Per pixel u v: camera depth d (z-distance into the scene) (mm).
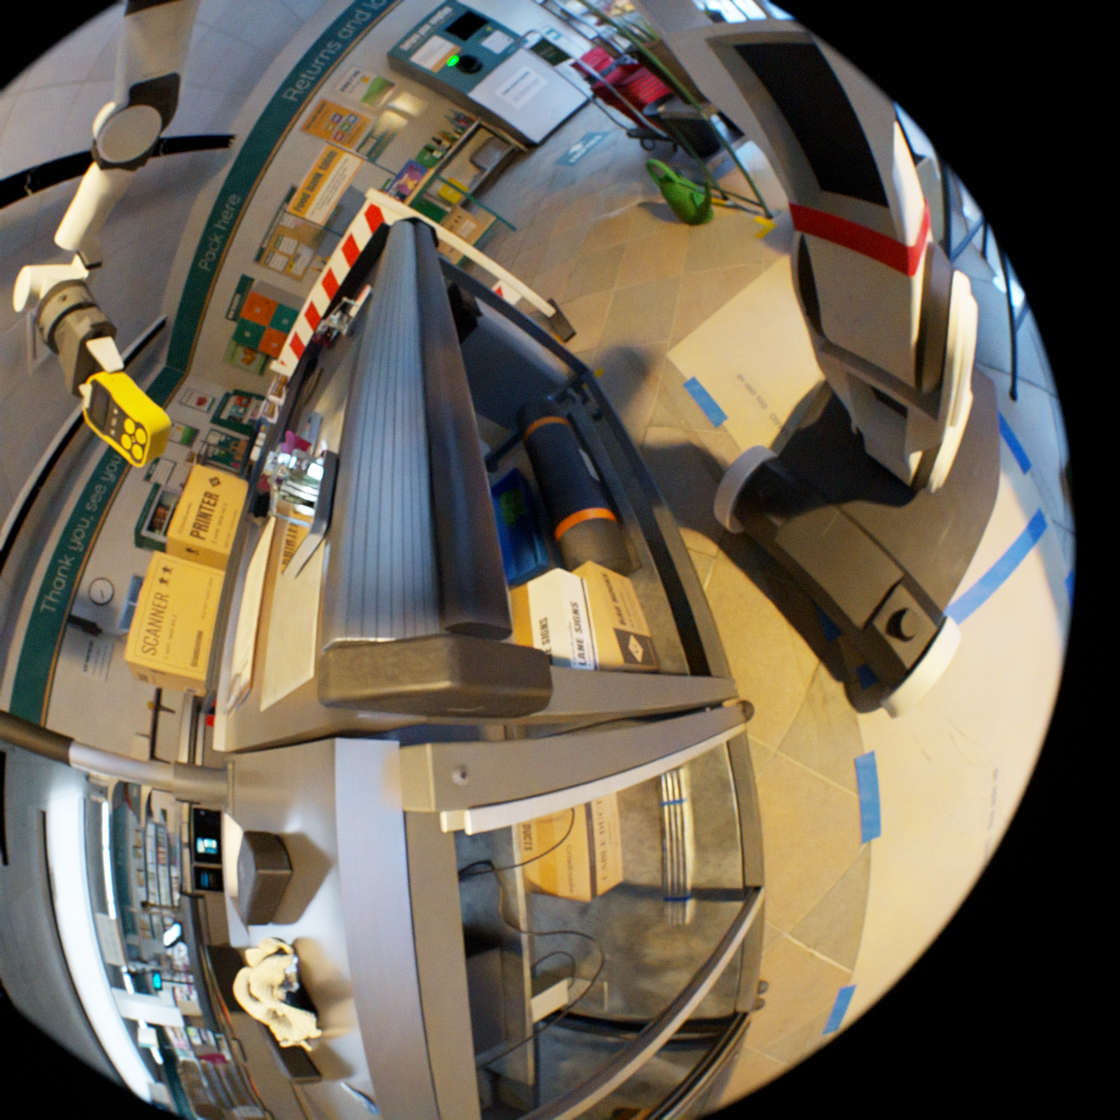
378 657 162
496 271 1334
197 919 1339
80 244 240
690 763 565
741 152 697
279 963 146
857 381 234
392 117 2515
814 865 315
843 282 133
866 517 386
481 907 469
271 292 4109
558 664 620
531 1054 213
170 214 2583
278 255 3866
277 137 2485
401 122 2585
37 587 2560
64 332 270
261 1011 123
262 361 5212
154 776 390
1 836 1035
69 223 203
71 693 2411
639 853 557
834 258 124
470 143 2869
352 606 179
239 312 4457
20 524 1942
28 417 1941
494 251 2411
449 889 174
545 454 963
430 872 176
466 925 470
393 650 162
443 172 3201
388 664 159
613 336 1240
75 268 281
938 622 218
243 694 458
